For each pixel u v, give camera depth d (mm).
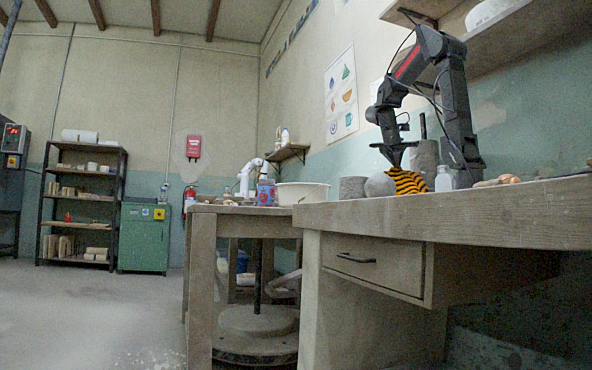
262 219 1044
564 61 615
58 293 2106
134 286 2626
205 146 3993
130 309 1983
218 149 4029
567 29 578
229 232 1011
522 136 766
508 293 755
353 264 703
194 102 4040
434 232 420
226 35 4214
